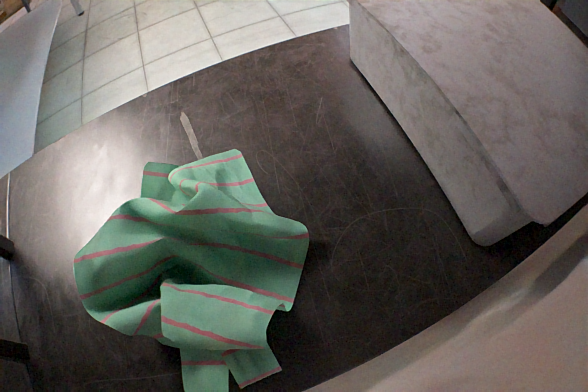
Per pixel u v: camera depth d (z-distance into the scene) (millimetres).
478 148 272
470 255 360
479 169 299
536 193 244
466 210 352
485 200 308
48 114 1217
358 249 368
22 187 412
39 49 1103
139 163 421
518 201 242
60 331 322
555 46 339
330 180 404
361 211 386
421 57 310
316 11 1410
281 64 489
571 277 224
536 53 326
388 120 440
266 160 417
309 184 402
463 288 344
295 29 1348
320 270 359
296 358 319
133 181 409
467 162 315
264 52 503
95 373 303
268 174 409
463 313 508
